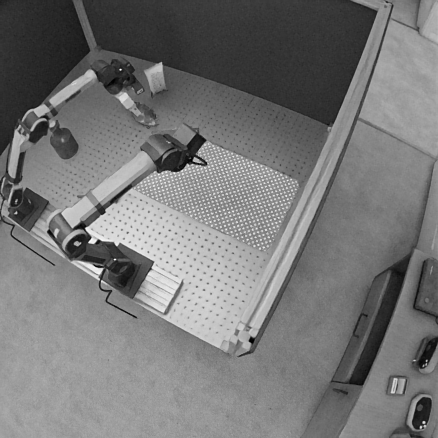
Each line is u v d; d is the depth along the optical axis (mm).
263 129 1355
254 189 1255
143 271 1111
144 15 1258
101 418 1592
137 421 1589
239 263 1158
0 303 1838
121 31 1409
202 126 1370
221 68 1366
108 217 1237
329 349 1699
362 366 1368
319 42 1017
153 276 1110
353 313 1763
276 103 1398
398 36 2624
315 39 1015
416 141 2163
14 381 1656
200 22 1179
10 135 1381
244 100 1415
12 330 1776
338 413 1201
